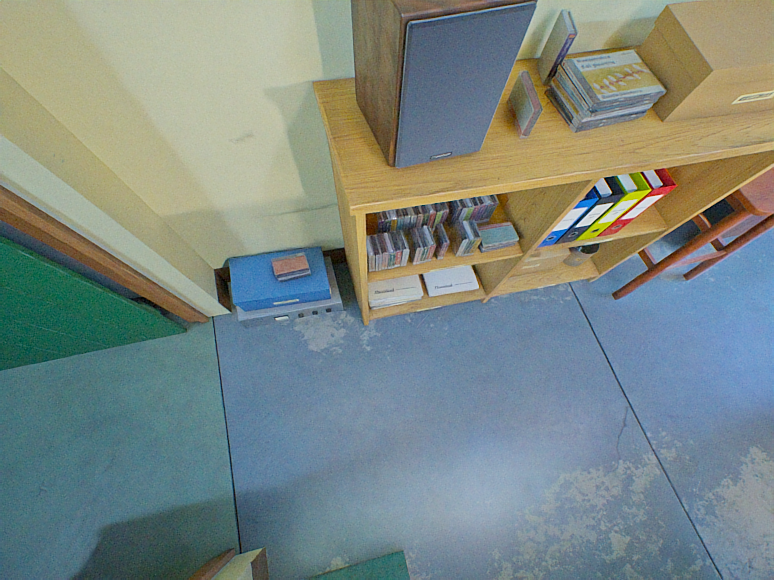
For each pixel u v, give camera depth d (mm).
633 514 1294
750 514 1318
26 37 590
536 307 1565
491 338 1503
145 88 695
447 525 1249
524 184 692
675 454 1376
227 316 1476
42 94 672
